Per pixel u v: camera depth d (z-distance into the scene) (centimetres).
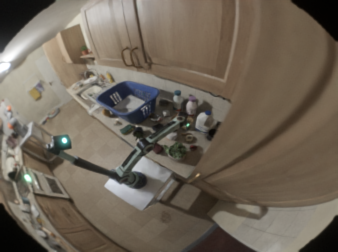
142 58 49.9
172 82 98.4
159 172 91.9
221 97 77.9
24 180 60.8
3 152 56.4
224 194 72.3
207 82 42.8
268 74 8.5
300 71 5.8
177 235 102.7
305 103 8.0
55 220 50.7
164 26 29.2
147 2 19.2
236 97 13.4
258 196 37.2
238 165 27.8
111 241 84.5
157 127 96.5
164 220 119.2
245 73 10.1
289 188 19.3
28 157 105.1
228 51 28.1
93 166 51.3
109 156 181.1
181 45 34.3
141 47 43.8
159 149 84.4
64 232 41.1
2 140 66.2
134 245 87.5
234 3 10.9
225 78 37.0
